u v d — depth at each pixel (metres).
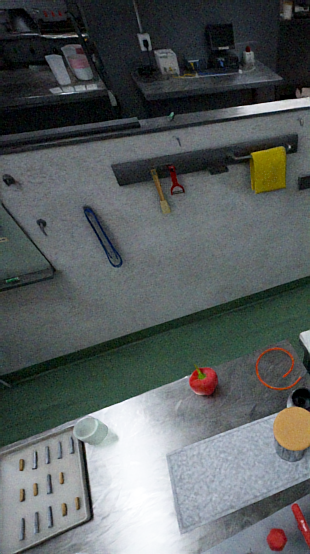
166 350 2.006
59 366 1.895
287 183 1.600
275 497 0.721
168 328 2.071
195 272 1.795
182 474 0.738
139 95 2.569
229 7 2.396
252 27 2.551
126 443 0.779
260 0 2.444
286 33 3.825
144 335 2.019
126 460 0.756
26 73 2.302
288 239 1.922
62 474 0.725
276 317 2.201
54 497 0.701
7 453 0.745
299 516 0.552
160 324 2.005
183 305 1.966
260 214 1.677
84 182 1.189
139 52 2.352
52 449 0.761
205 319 2.163
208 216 1.545
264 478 0.740
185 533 0.674
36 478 0.722
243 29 2.536
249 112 1.272
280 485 0.733
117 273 1.568
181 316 2.039
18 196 1.130
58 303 1.552
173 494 0.713
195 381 0.809
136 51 2.341
